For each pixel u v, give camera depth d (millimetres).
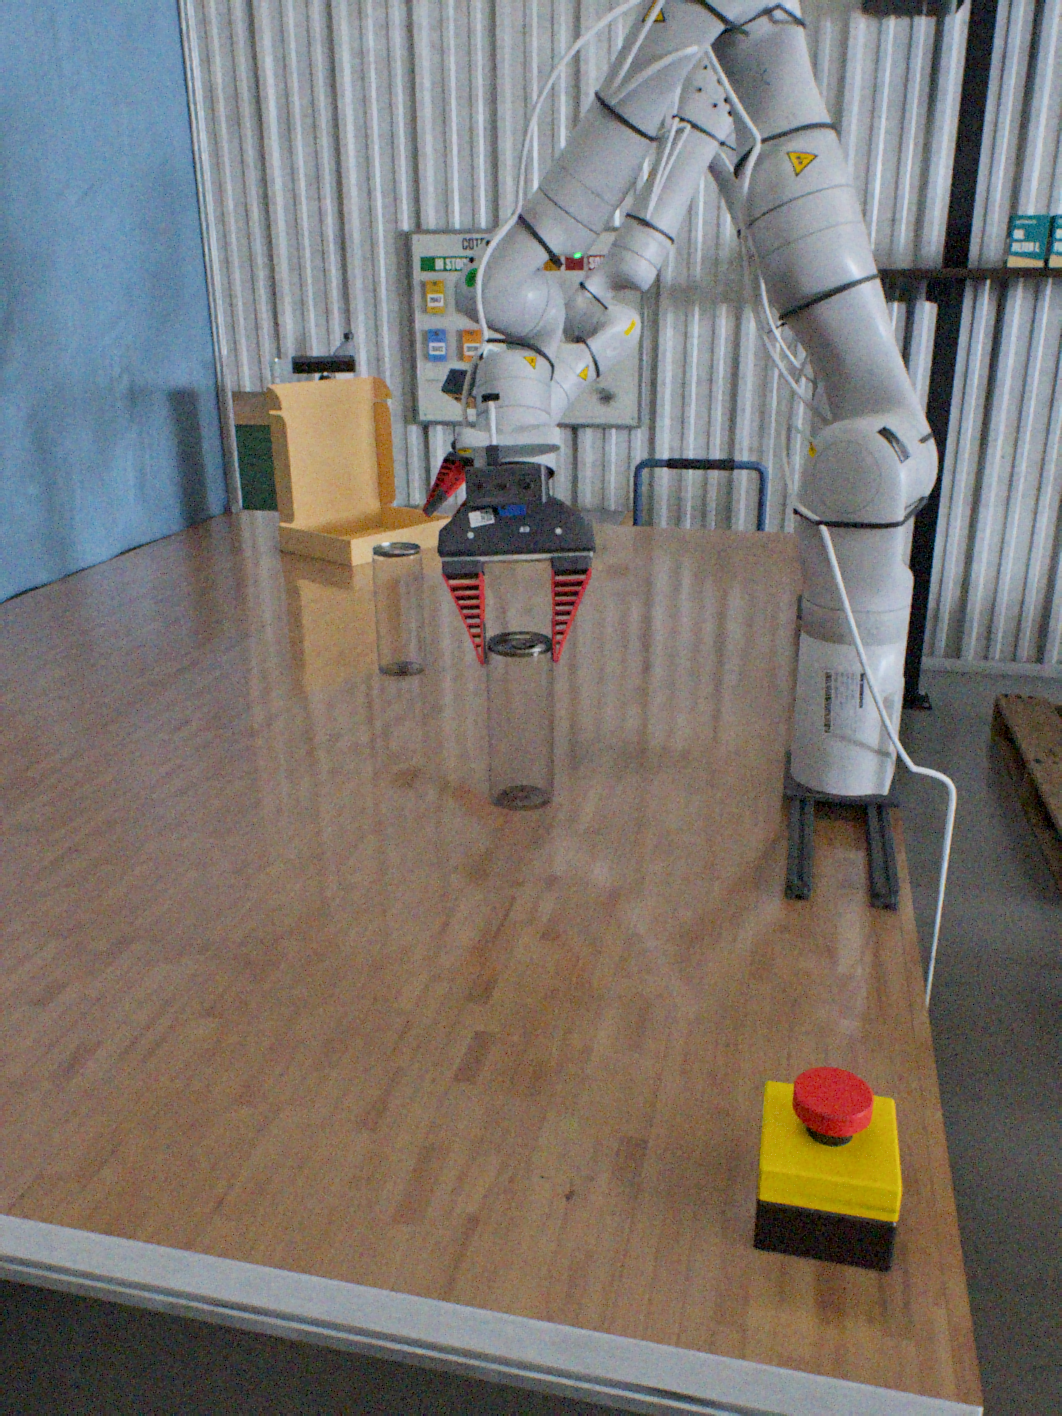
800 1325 546
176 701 1354
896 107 3390
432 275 3794
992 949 2311
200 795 1108
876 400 988
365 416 2181
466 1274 575
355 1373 1429
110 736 1252
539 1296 563
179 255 2200
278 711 1320
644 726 1269
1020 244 2913
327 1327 604
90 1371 1434
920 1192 624
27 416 1800
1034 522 3706
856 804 1079
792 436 3766
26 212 1767
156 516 2182
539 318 1063
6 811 1078
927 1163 645
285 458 2020
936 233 3480
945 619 3868
